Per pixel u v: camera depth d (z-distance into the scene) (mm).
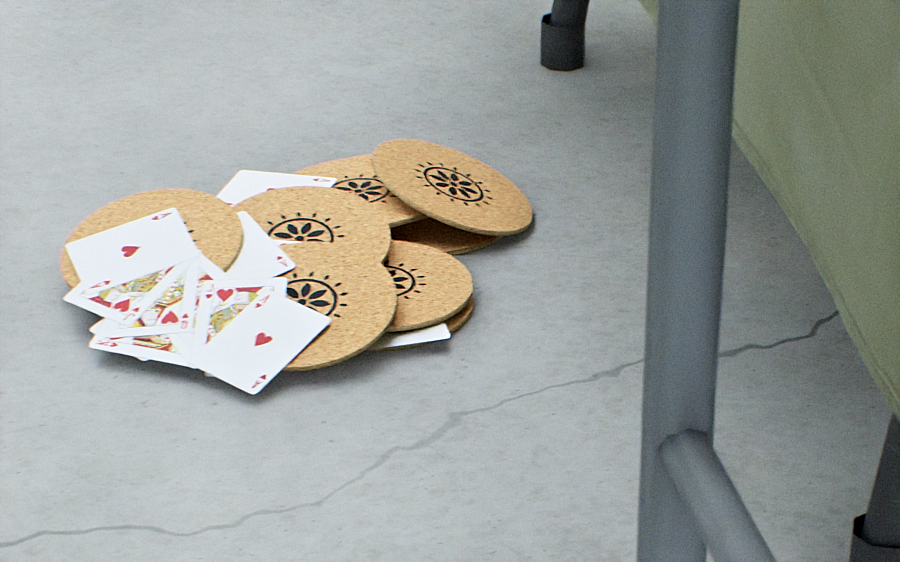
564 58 1413
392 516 984
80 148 1303
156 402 1062
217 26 1469
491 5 1513
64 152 1298
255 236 1140
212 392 1071
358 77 1402
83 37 1448
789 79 739
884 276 646
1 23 1465
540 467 1021
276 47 1441
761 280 1182
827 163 704
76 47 1433
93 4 1498
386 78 1402
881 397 1081
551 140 1328
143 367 1089
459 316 1132
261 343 1079
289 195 1180
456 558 958
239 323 1089
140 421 1047
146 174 1275
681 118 605
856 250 672
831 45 698
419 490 1002
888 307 643
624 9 1513
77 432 1037
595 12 1507
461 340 1119
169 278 1114
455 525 979
